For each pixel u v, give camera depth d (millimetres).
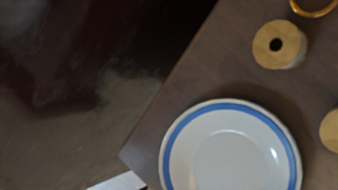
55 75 270
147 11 298
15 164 321
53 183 413
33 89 263
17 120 276
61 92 292
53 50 248
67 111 320
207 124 279
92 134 394
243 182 282
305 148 257
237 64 266
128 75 355
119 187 1378
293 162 249
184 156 298
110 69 322
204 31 271
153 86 421
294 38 206
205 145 289
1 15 196
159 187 327
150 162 325
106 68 316
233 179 285
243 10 254
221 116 270
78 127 358
